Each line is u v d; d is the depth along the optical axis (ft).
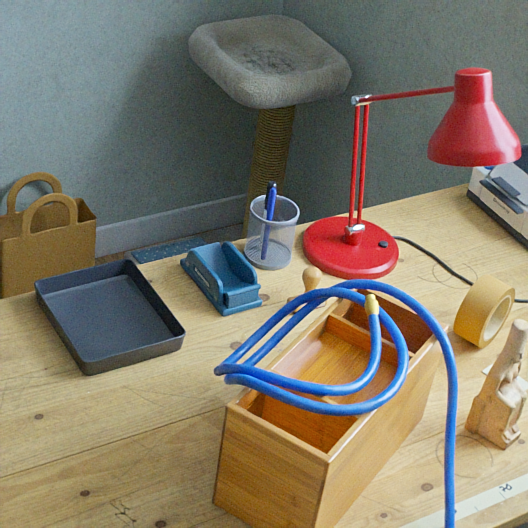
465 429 5.472
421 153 8.546
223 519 4.850
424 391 5.272
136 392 5.404
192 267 6.103
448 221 6.906
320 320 5.060
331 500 4.647
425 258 6.568
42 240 9.243
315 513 4.559
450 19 7.910
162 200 10.312
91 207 9.926
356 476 4.839
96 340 5.648
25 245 9.180
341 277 6.312
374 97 5.931
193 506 4.889
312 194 10.018
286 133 9.292
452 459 4.934
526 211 6.686
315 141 9.783
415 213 6.932
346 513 4.959
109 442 5.127
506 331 6.119
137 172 9.970
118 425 5.217
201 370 5.583
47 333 5.660
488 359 5.914
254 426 4.522
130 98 9.468
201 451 5.153
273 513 4.707
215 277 5.901
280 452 4.507
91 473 4.965
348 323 5.067
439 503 5.069
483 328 5.785
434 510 5.032
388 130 8.840
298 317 5.277
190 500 4.913
